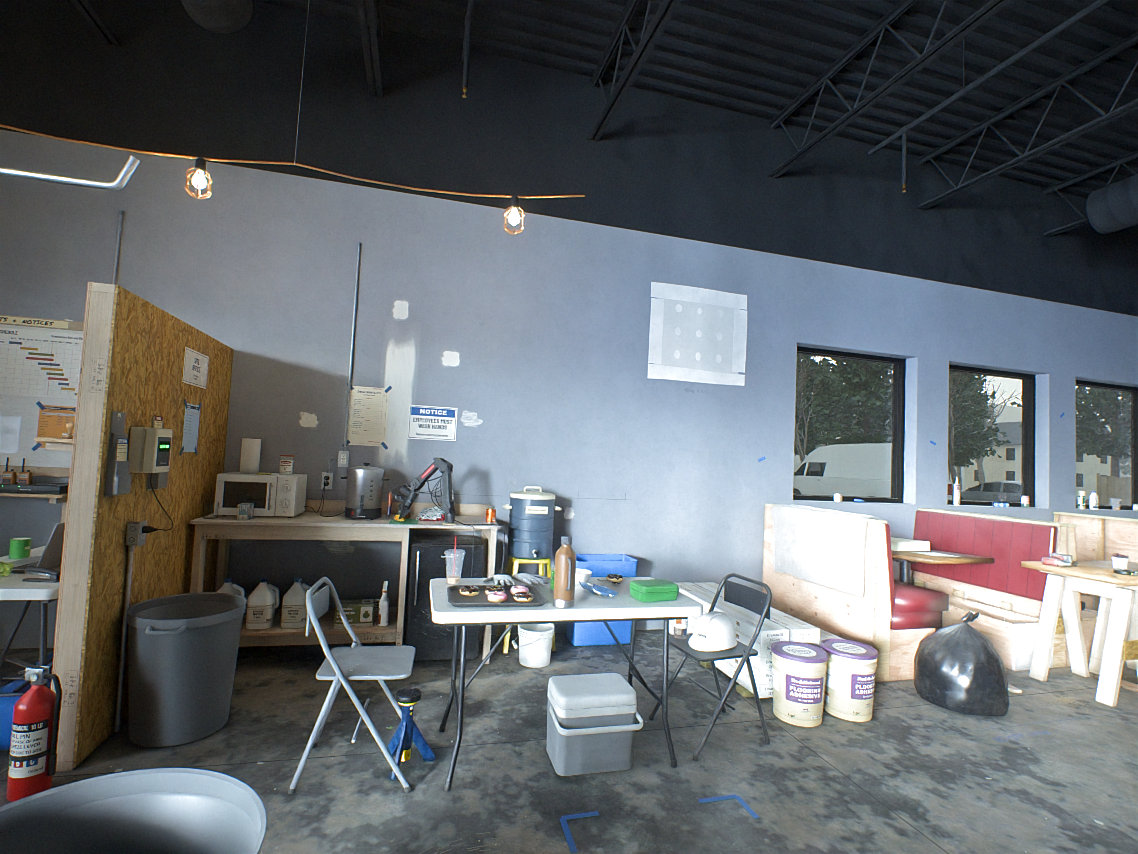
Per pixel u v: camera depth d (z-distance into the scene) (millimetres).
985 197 5671
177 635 2420
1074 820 2198
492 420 4252
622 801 2210
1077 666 3888
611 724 2425
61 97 3593
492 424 4251
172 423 2925
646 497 4557
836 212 5169
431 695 3093
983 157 5413
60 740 2202
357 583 3954
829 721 3004
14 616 3420
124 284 3649
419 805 2120
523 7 3844
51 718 2069
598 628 4074
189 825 1114
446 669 3477
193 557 3193
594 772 2401
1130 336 6167
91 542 2258
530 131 4422
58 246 3559
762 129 4993
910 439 5375
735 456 4788
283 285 3904
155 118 3733
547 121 4463
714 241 4817
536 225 4404
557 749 2385
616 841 1973
